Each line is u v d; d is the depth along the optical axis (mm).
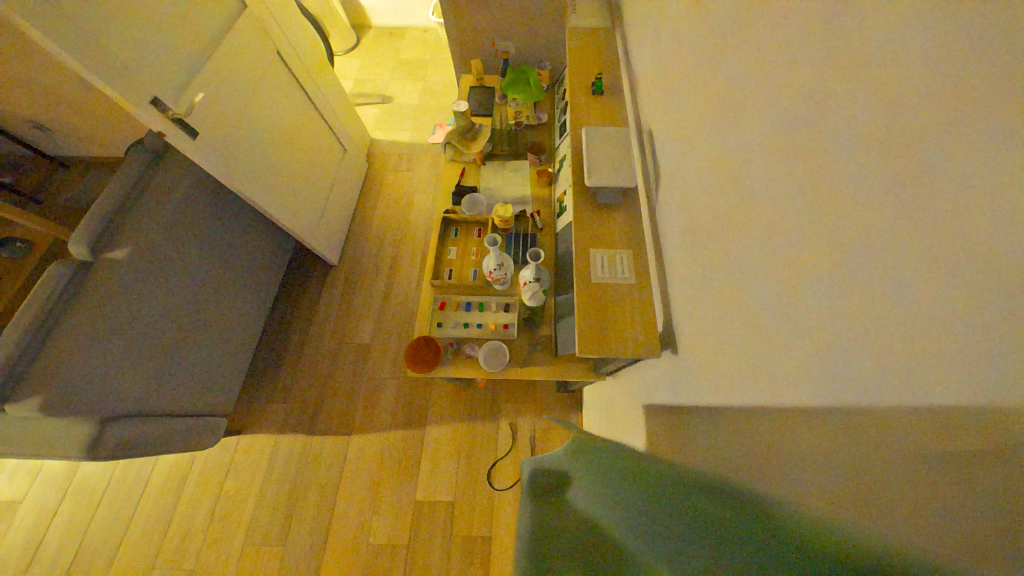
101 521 1391
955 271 196
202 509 1419
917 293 216
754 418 373
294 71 1534
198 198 1276
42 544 1352
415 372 918
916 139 218
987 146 182
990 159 181
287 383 1648
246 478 1472
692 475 123
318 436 1550
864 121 255
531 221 1202
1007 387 172
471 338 1016
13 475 1453
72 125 1953
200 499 1434
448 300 1064
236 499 1437
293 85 1548
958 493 190
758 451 364
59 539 1361
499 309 1054
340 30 2634
